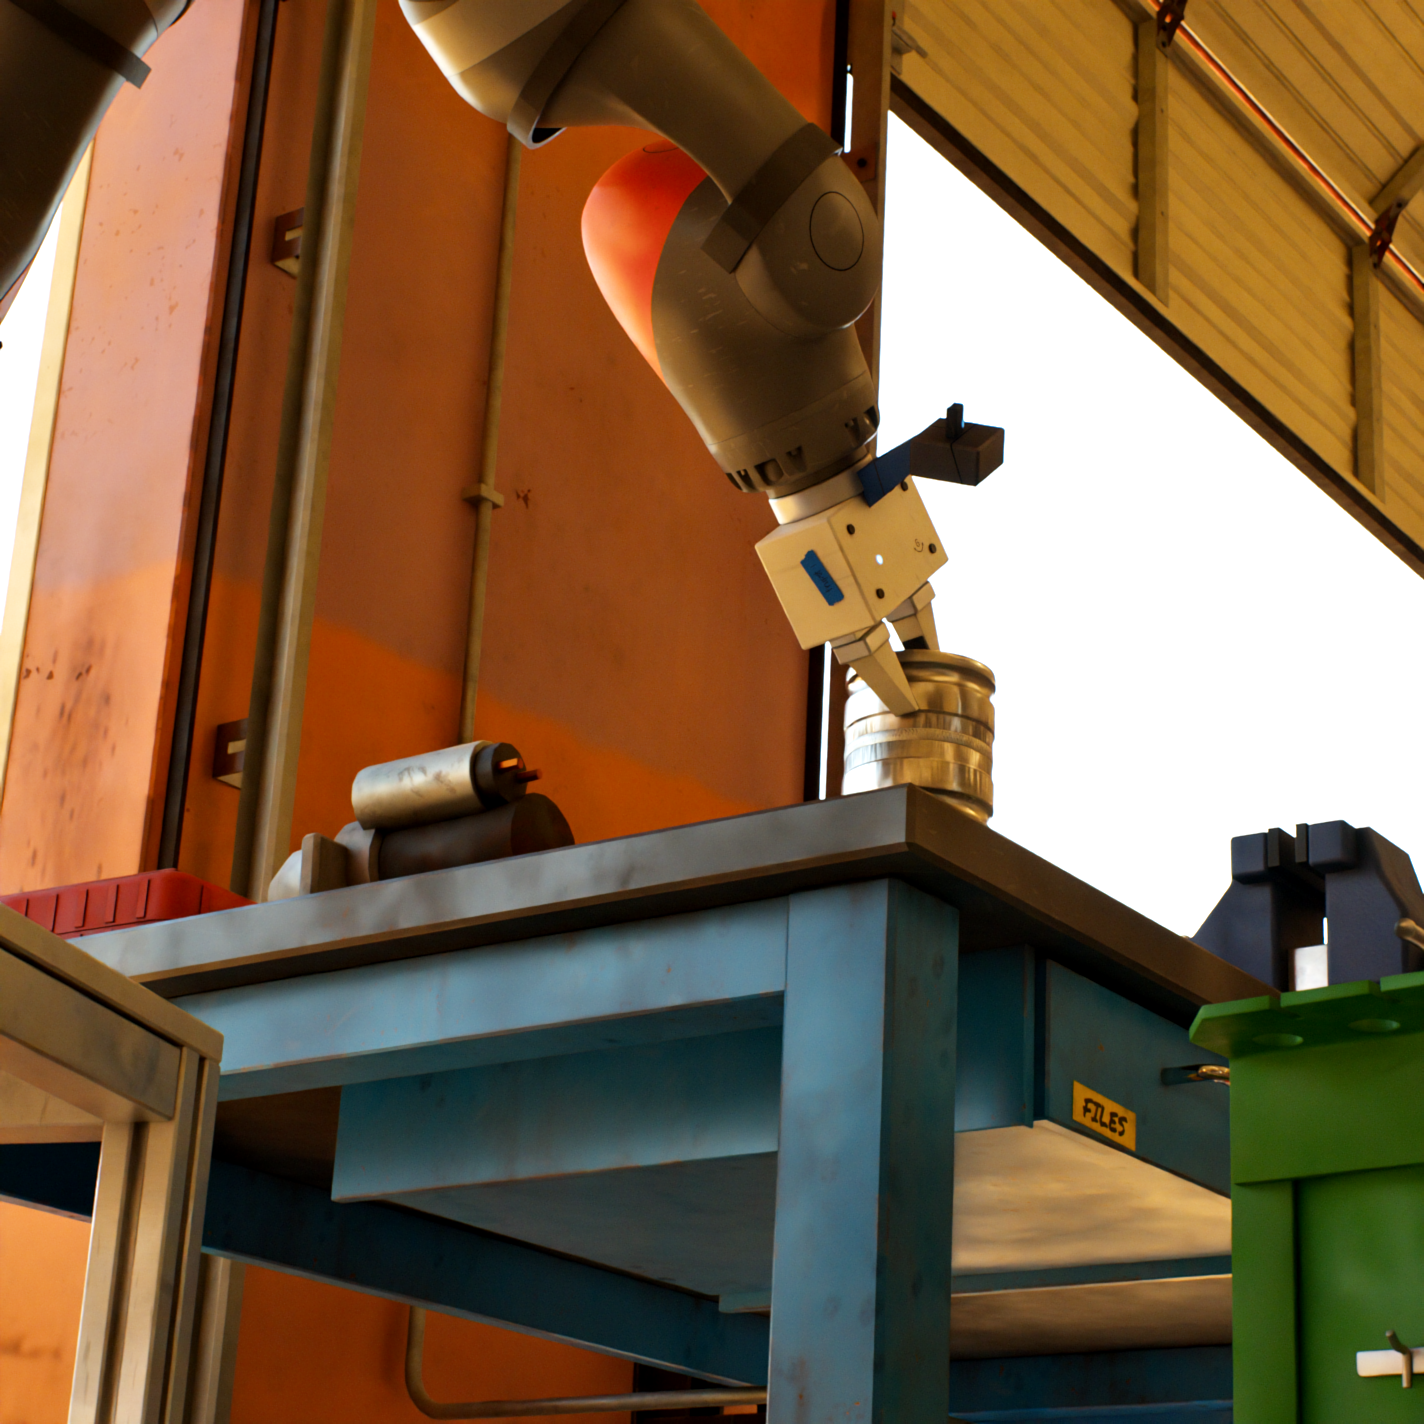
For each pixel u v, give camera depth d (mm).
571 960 1810
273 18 3424
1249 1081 1467
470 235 3705
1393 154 6065
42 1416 2896
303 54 3495
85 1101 1397
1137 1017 1886
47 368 3425
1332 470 5729
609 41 1592
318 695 3331
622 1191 2043
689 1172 1976
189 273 3328
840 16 4554
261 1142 2426
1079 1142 1823
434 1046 1861
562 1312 2826
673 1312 2969
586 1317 2855
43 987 1318
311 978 1935
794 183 1606
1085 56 5190
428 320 3607
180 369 3284
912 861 1663
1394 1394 1380
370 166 3564
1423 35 5896
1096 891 1813
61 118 1510
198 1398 2897
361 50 3380
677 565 3961
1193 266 5424
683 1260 2273
